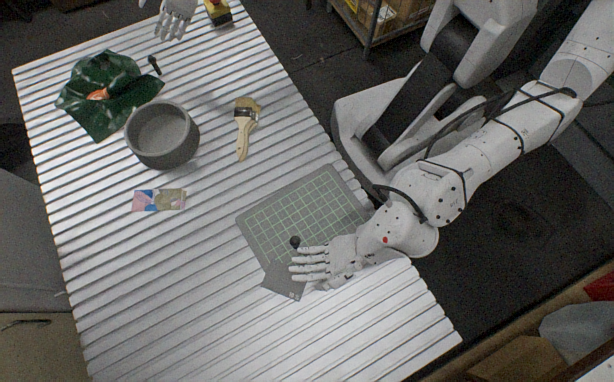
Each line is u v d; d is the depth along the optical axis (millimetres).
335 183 841
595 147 1657
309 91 1818
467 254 1467
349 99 1338
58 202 836
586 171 1608
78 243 795
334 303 734
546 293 1400
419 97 1019
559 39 1595
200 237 796
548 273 1431
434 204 480
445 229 1512
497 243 1484
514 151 544
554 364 1038
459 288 1413
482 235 1499
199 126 927
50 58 1018
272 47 1943
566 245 1476
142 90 956
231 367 691
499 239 1491
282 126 912
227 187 845
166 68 996
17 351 762
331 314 726
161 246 789
